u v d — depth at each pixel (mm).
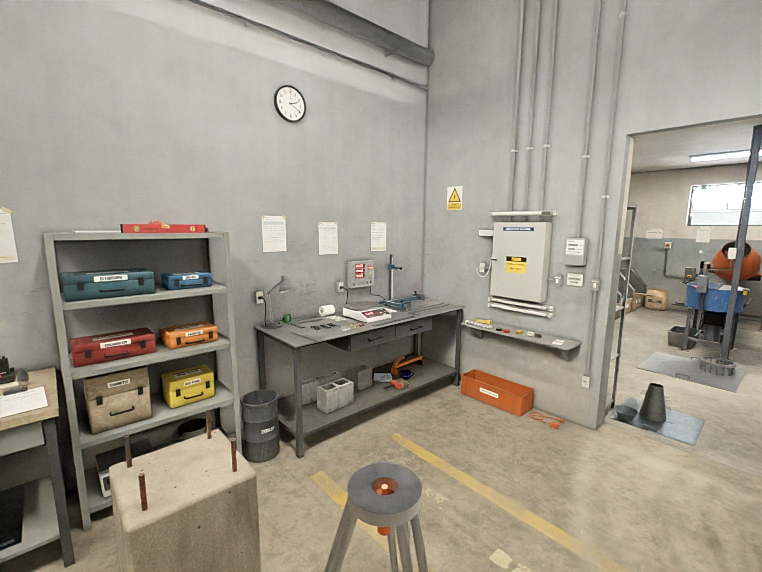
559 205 3195
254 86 2871
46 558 1922
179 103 2550
